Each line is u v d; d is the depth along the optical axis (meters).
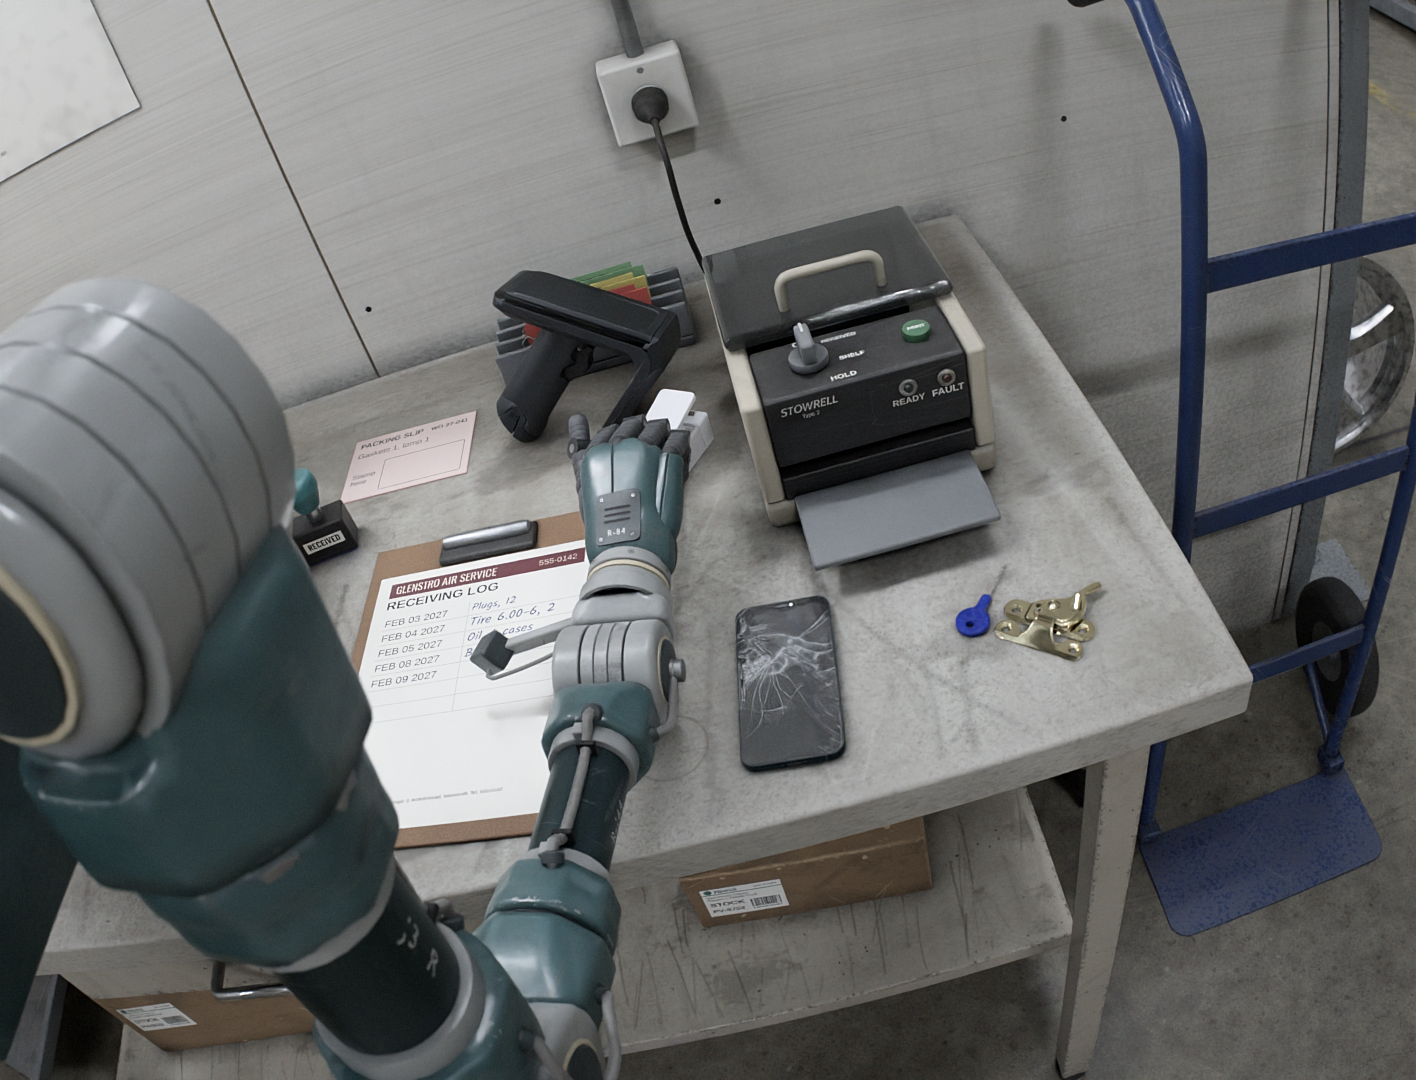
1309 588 1.552
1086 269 1.257
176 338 0.250
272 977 0.835
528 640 0.772
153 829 0.247
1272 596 1.697
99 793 0.246
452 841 0.737
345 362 1.237
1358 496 1.874
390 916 0.343
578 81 1.057
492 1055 0.379
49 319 0.239
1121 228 1.223
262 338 1.202
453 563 0.954
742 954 1.327
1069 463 0.853
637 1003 1.310
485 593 0.914
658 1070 1.477
